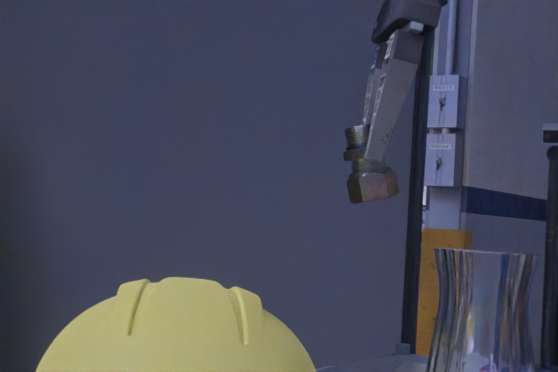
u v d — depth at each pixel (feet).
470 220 7.419
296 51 4.625
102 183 3.512
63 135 3.342
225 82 4.139
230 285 4.214
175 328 1.901
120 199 3.596
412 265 5.706
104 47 3.502
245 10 4.252
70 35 3.358
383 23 2.597
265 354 1.934
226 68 4.143
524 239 8.476
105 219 3.531
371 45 5.286
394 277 5.617
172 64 3.833
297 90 4.642
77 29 3.386
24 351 3.223
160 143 3.783
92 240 3.477
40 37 3.243
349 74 5.082
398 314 5.676
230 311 1.986
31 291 3.240
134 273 3.675
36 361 3.270
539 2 8.621
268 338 1.980
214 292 2.045
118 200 3.587
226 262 4.183
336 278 5.025
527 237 8.541
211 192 4.076
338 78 4.983
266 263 4.453
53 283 3.323
